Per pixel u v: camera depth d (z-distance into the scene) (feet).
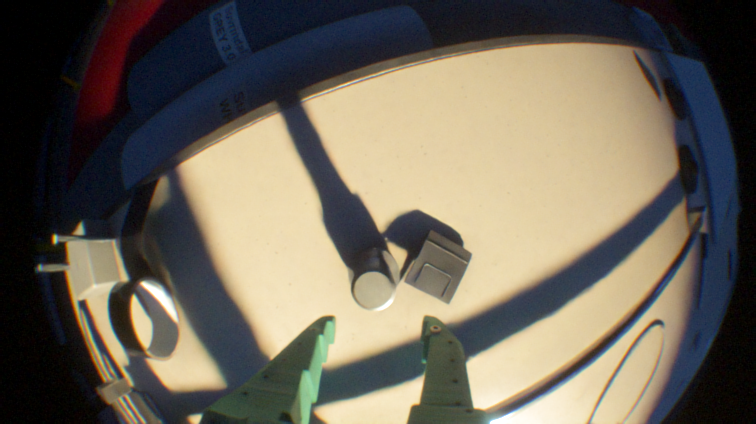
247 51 2.275
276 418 0.171
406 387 0.606
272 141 0.630
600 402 0.603
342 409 0.596
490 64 0.664
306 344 0.291
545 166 0.651
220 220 0.614
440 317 0.620
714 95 0.747
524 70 0.667
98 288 0.457
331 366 0.603
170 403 0.563
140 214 0.542
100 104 3.233
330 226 0.624
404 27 1.935
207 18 1.898
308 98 0.643
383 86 0.648
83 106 3.196
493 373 0.615
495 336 0.621
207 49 2.043
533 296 0.630
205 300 0.600
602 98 0.678
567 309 0.632
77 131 3.154
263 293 0.608
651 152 0.679
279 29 2.220
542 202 0.645
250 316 0.603
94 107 3.220
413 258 0.617
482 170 0.644
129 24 3.380
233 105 1.869
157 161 1.845
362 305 0.407
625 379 0.624
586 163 0.658
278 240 0.617
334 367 0.604
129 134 3.246
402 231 0.629
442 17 3.532
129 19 3.392
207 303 0.600
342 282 0.617
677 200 0.677
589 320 0.632
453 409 0.170
